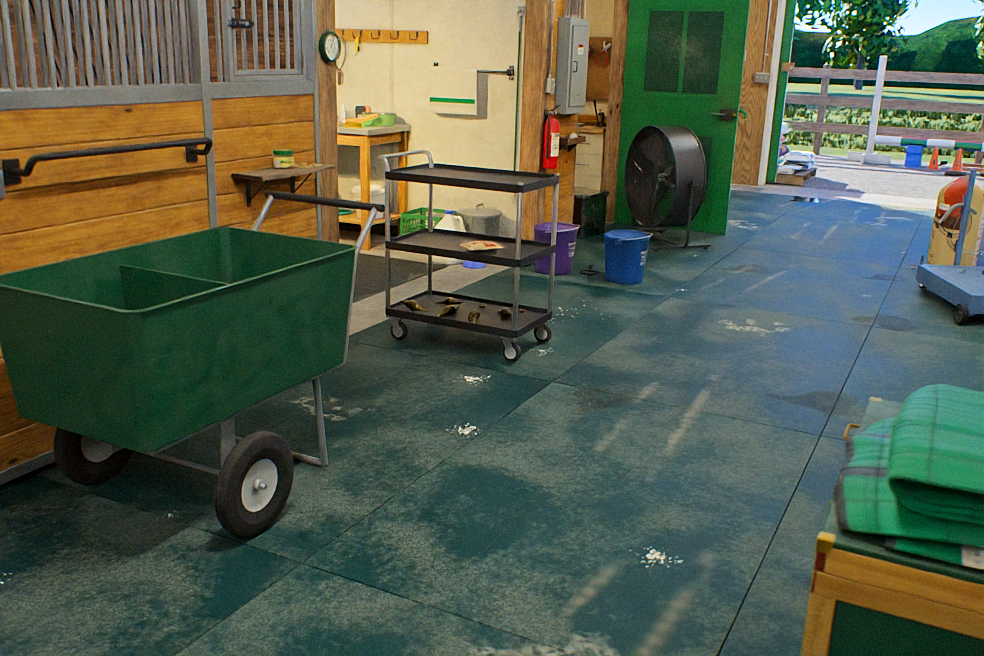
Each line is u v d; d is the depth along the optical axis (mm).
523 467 3442
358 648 2388
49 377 2652
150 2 3376
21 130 2989
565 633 2476
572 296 5823
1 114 2919
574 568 2786
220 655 2344
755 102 10702
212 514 3032
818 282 6381
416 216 6813
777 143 10918
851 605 1883
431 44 6868
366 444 3595
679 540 2964
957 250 6163
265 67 4071
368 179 6773
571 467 3454
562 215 7238
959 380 4522
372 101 7221
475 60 6738
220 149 3883
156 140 3486
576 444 3656
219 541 2872
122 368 2487
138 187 3444
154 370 2507
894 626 1853
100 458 3196
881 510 1871
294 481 3276
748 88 10700
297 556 2802
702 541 2962
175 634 2420
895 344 5057
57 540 2849
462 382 4285
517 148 6756
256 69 4011
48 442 3271
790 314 5576
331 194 4583
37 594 2573
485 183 4369
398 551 2848
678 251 7225
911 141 13244
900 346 5025
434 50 6869
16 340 2667
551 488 3285
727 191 7767
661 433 3786
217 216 3824
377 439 3643
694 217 7949
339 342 3274
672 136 7124
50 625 2441
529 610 2572
